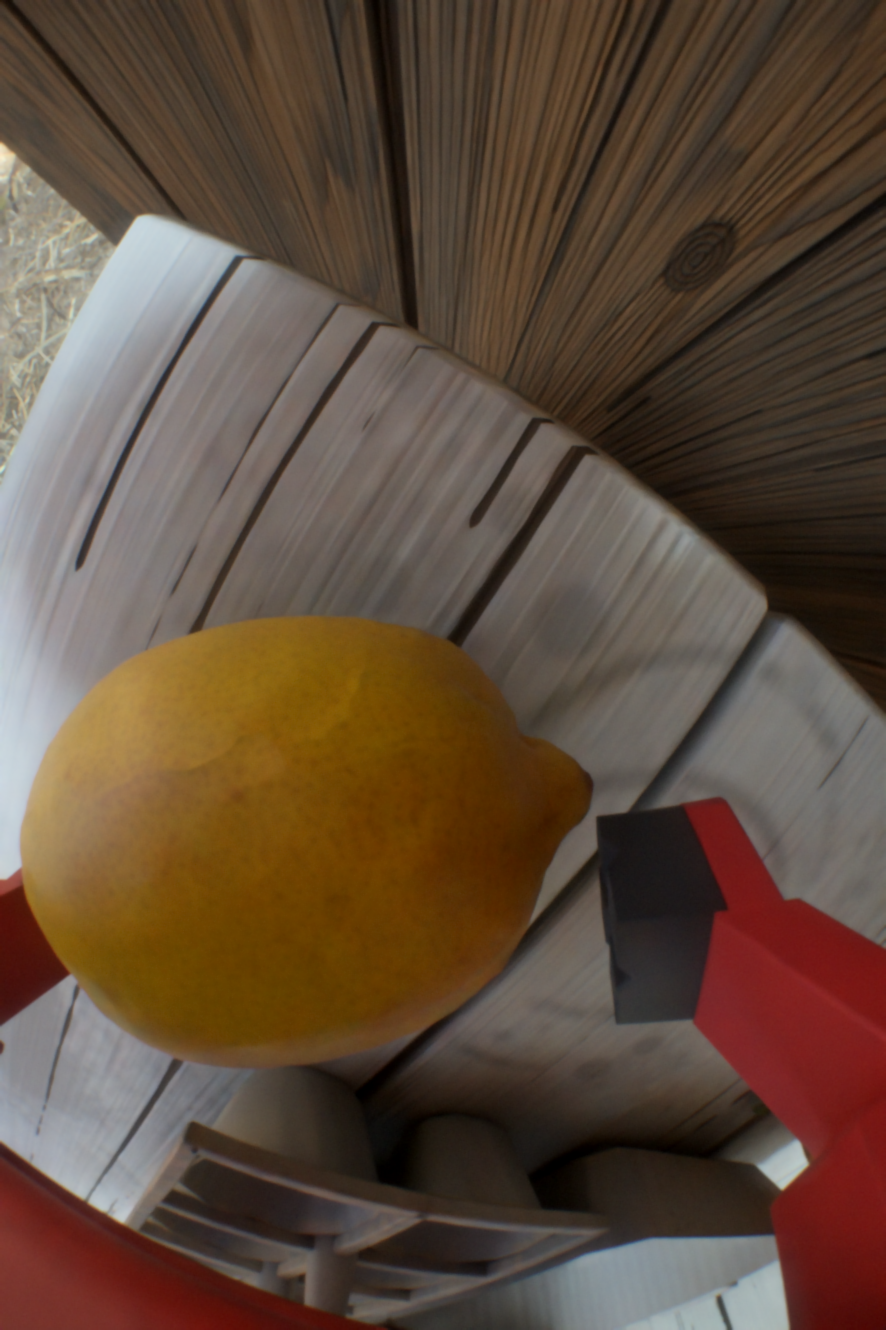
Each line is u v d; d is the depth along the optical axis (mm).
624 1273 116
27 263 736
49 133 160
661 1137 115
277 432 69
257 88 105
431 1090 104
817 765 82
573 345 189
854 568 192
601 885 51
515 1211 71
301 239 212
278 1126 77
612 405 220
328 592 75
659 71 56
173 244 61
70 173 211
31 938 53
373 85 93
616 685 78
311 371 67
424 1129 100
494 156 105
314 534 73
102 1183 136
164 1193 68
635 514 72
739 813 85
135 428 68
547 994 95
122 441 69
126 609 75
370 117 107
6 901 51
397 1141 112
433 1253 84
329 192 159
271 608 75
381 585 74
